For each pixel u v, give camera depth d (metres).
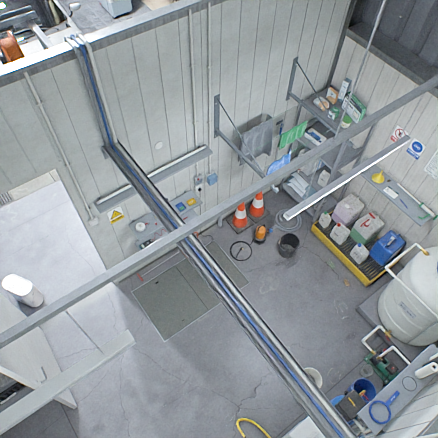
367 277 4.927
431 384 3.043
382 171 4.391
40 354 3.904
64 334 4.609
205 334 4.652
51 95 2.617
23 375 3.033
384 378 4.425
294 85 4.253
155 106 3.246
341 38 4.144
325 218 5.147
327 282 5.042
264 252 5.246
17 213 5.465
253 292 4.945
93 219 3.735
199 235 5.356
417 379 2.995
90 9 8.096
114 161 3.105
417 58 3.787
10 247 5.186
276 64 3.817
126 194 3.628
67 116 2.804
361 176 4.944
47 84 2.546
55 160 3.012
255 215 5.485
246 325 2.449
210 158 4.216
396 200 4.348
